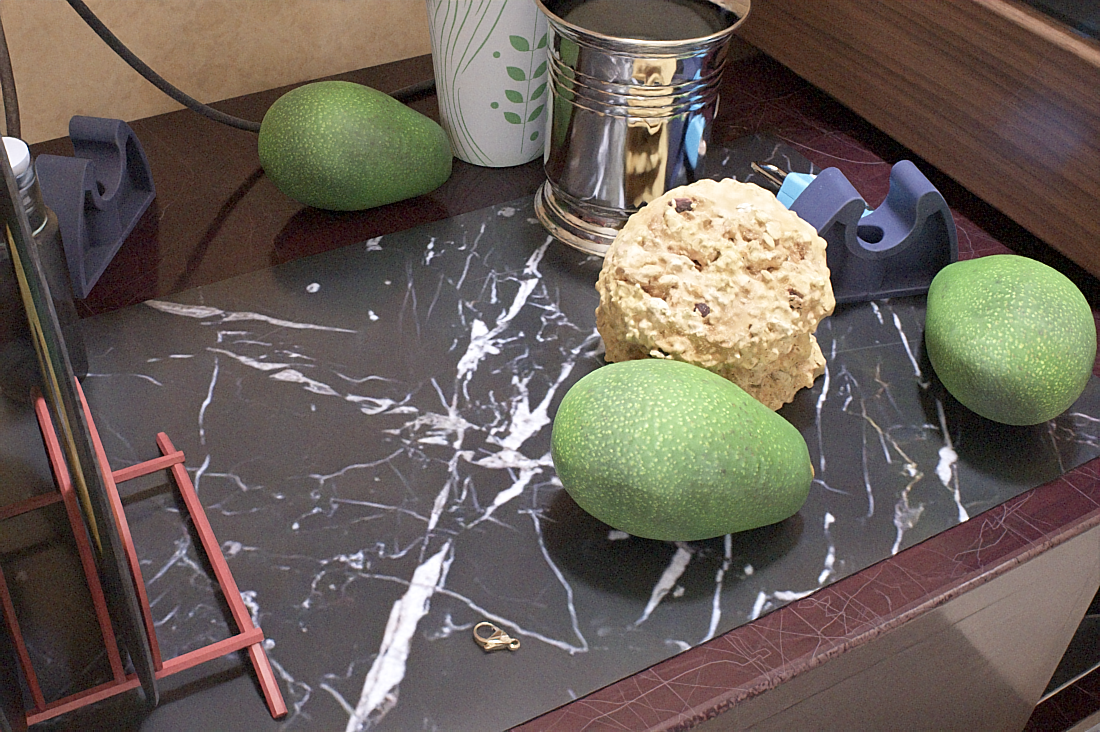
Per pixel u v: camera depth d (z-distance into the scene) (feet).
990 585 1.274
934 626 1.265
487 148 1.893
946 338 1.385
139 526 1.323
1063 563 1.340
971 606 1.282
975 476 1.371
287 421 1.456
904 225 1.585
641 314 1.368
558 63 1.615
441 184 1.812
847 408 1.465
